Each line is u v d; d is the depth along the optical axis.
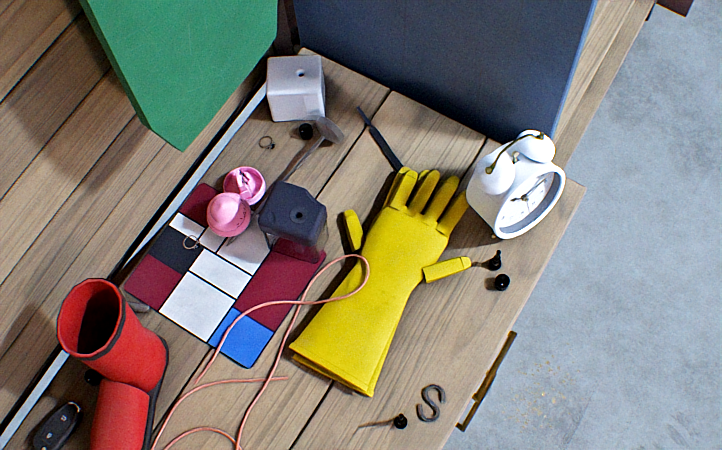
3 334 0.872
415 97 1.185
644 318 1.654
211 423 0.967
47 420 0.959
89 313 0.865
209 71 0.756
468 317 1.010
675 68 1.914
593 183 1.791
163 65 0.681
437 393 0.971
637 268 1.701
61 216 0.871
